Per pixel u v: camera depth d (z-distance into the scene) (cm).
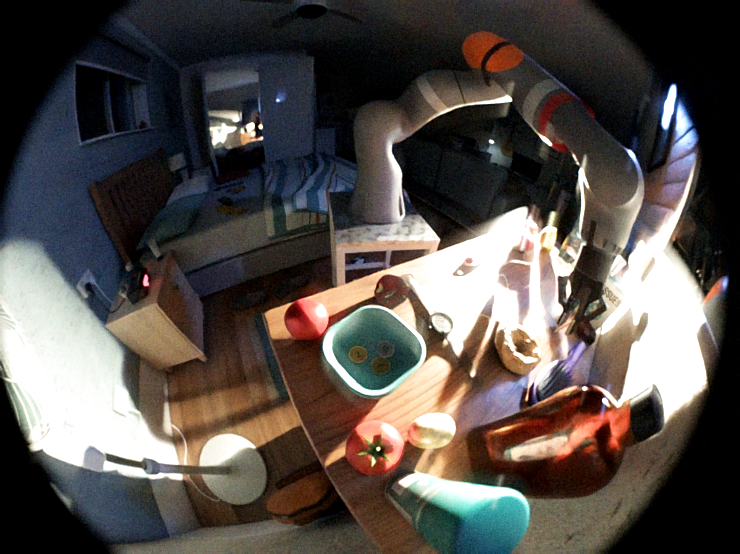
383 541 9.9
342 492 14.4
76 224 30.3
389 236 69.6
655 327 8.4
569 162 226.2
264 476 59.8
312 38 148.8
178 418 70.3
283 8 65.2
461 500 5.2
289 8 67.3
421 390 23.4
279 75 181.9
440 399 22.5
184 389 83.2
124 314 52.3
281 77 185.5
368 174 66.2
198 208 108.3
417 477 12.0
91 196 38.9
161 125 114.0
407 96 44.4
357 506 13.3
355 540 20.3
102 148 38.3
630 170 8.1
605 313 24.7
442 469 16.1
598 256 18.7
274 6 58.4
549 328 29.8
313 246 143.1
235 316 123.9
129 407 40.8
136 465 16.6
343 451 18.0
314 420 20.3
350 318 28.2
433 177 226.9
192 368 93.5
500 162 374.2
